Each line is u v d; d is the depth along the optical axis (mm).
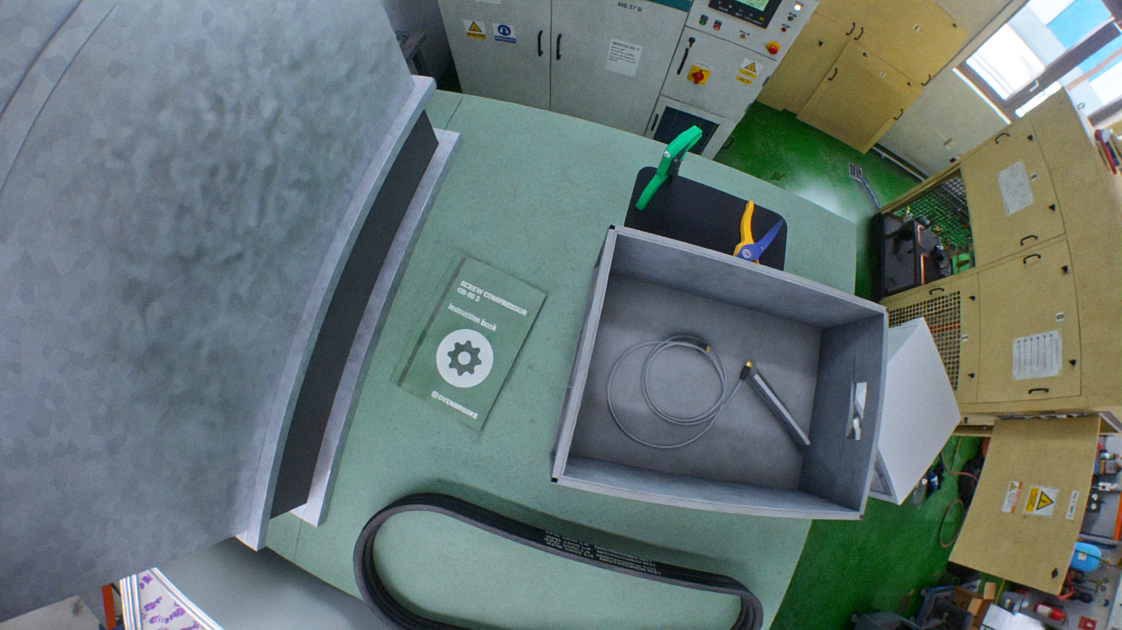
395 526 527
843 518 376
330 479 520
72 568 96
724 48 1252
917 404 1172
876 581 1743
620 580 514
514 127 674
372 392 571
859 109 2142
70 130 91
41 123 68
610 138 671
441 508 483
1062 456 544
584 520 536
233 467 327
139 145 150
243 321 316
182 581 341
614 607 504
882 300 2064
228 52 191
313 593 520
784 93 2324
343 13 289
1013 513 679
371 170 455
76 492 120
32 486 80
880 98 1935
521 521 534
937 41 1294
